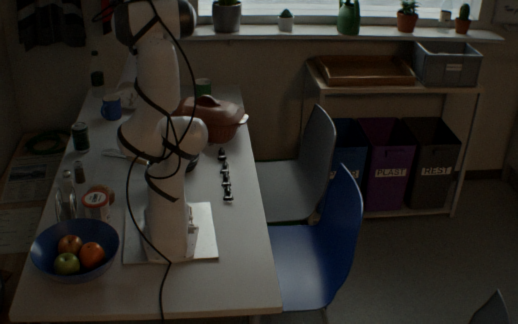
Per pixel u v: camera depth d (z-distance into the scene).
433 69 2.565
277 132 3.063
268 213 2.264
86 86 2.789
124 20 1.322
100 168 2.013
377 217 3.029
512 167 3.241
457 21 2.719
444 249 2.798
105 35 2.661
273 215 2.248
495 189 3.304
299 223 2.871
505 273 2.636
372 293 2.515
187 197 1.875
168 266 1.547
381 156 2.792
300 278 1.953
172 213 1.595
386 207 2.983
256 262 1.603
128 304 1.435
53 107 2.825
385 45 2.861
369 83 2.577
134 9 1.331
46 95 2.785
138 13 1.328
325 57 2.791
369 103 3.033
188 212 1.648
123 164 2.043
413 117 3.070
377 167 2.827
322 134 2.340
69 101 2.820
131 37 1.337
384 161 2.811
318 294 1.864
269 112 2.993
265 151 3.118
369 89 2.561
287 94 2.949
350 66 2.771
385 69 2.757
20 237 2.075
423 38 2.678
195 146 1.506
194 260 1.598
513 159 3.226
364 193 2.956
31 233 2.100
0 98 2.528
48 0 2.463
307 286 1.913
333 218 2.031
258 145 3.093
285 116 3.017
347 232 1.874
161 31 1.352
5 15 2.536
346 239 1.876
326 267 1.971
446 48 2.712
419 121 3.088
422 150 2.803
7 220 2.163
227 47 2.773
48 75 2.730
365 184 2.928
